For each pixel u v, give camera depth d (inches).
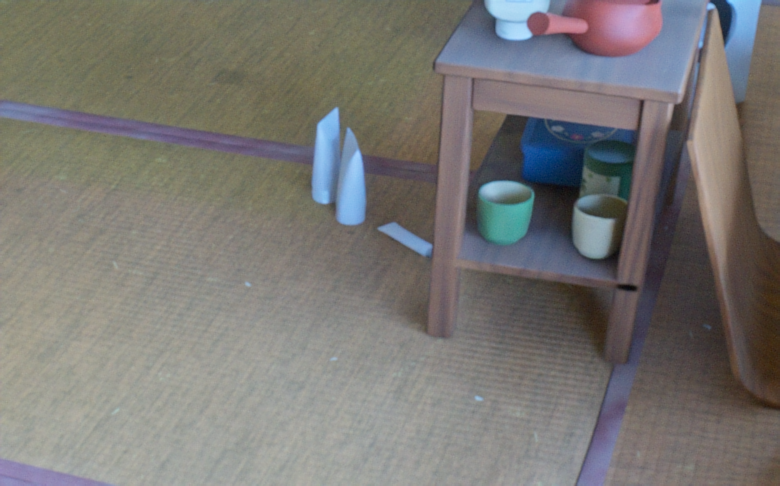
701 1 75.81
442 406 71.24
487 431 69.43
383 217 87.87
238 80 104.36
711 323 77.92
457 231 73.22
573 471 66.63
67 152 94.16
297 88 103.39
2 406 70.08
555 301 79.91
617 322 73.18
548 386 72.80
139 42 109.86
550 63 68.69
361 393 72.12
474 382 73.09
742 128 98.87
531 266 73.29
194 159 93.81
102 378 72.60
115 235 85.25
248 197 89.66
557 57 69.30
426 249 83.52
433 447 68.27
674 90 66.37
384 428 69.57
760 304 77.55
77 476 65.46
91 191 89.78
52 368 73.19
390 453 67.81
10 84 102.94
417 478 66.13
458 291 75.98
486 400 71.72
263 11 115.50
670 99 66.44
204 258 83.28
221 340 76.02
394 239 85.62
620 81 67.06
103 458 66.79
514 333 77.09
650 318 78.37
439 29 113.00
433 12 115.94
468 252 74.43
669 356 75.16
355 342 76.15
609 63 68.79
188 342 75.76
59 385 71.90
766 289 79.27
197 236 85.42
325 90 103.19
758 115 100.66
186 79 104.34
